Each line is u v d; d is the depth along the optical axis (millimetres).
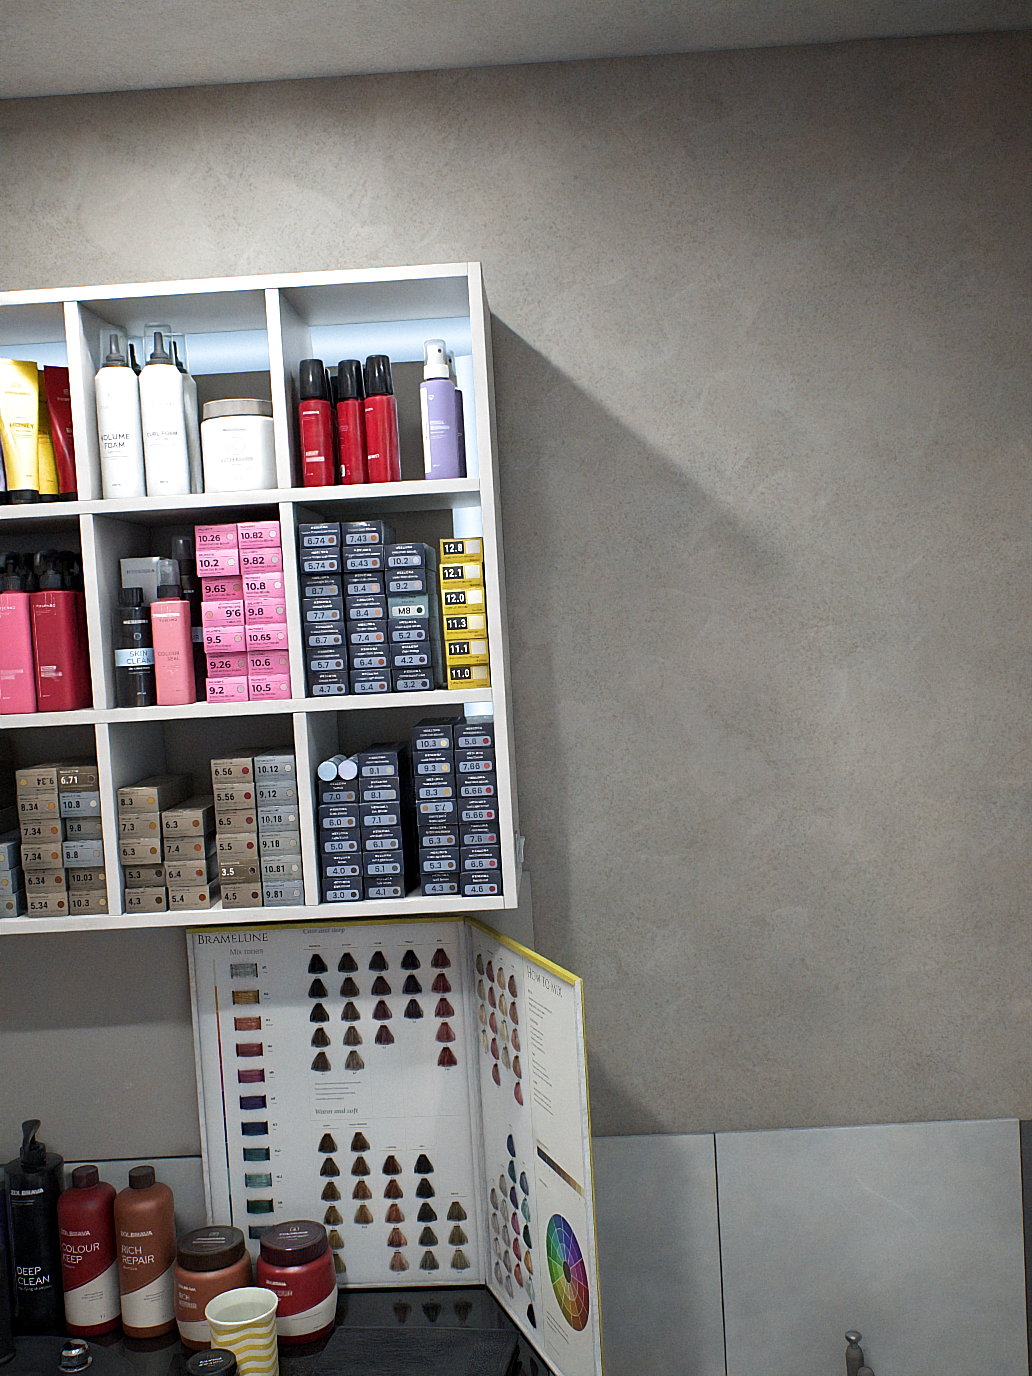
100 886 1696
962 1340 1941
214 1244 1796
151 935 1936
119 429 1654
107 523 1706
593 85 1864
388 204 1880
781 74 1858
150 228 1890
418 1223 1909
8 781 1831
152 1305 1811
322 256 1886
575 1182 1572
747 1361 1950
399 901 1668
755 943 1926
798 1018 1930
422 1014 1889
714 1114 1941
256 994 1898
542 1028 1637
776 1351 1948
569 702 1913
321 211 1883
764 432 1885
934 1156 1927
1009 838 1909
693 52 1859
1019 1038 1924
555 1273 1656
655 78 1862
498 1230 1854
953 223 1863
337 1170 1908
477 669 1675
